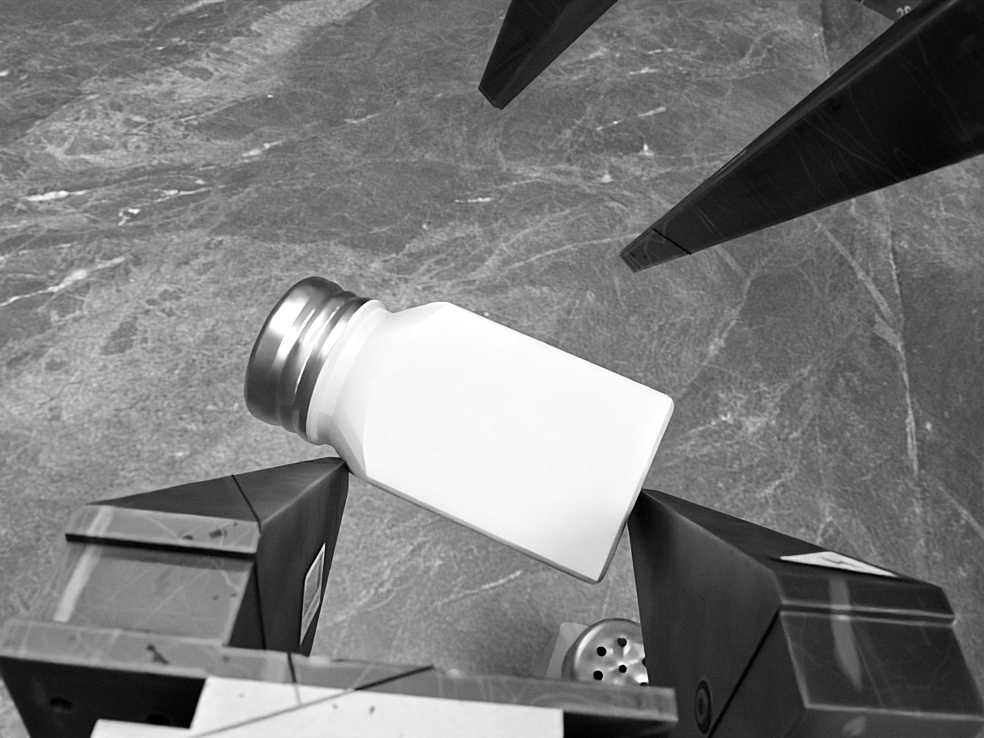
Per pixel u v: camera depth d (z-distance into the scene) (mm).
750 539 142
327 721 90
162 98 574
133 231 508
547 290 529
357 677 94
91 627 95
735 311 541
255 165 552
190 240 511
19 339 457
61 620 99
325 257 518
